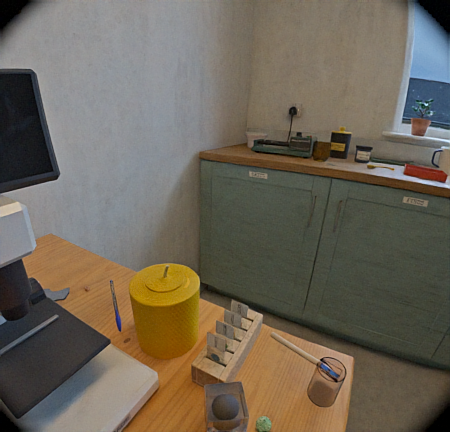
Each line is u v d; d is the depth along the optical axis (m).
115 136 0.831
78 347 0.255
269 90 1.592
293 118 1.582
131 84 0.834
